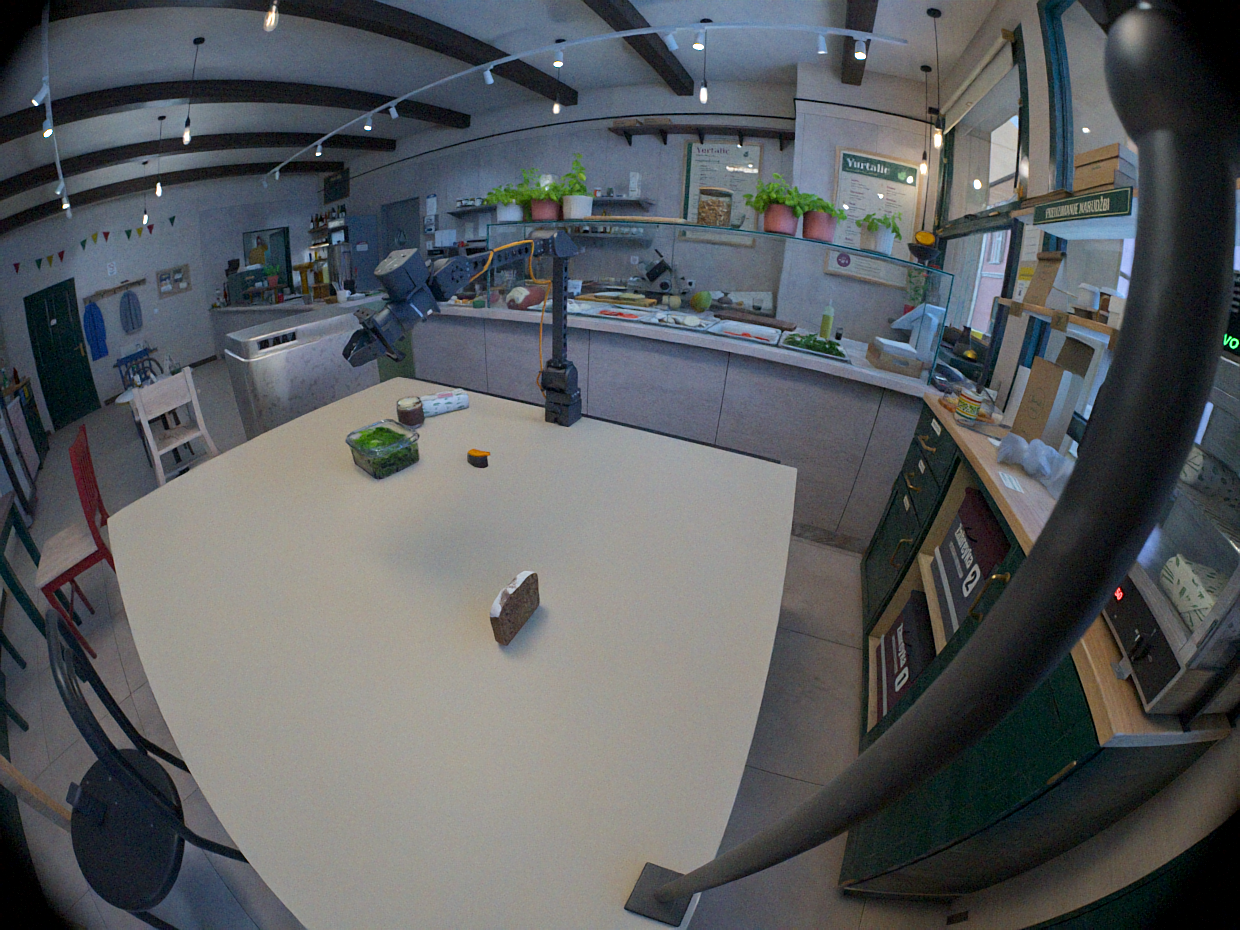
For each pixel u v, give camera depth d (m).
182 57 0.906
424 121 4.011
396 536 0.761
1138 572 0.244
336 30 1.507
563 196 1.897
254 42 1.218
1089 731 0.206
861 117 2.202
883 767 0.066
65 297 2.127
